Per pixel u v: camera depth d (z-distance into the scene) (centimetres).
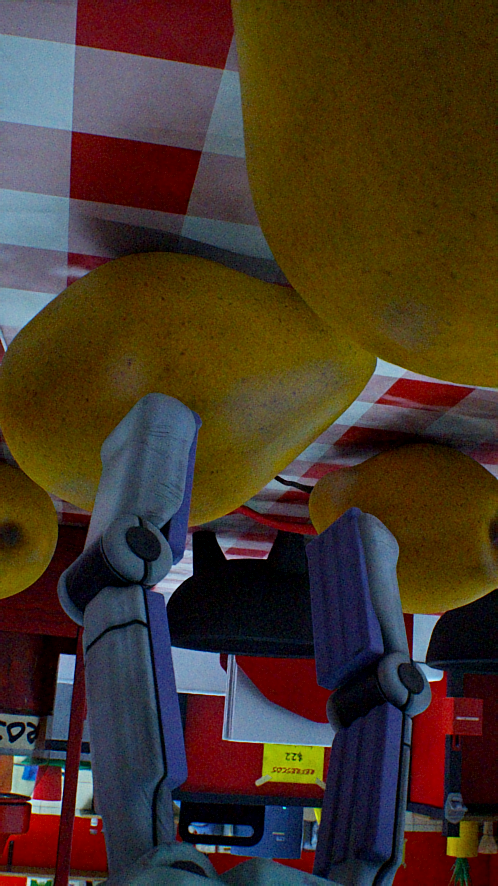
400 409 31.4
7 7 14.4
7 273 23.5
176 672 106.1
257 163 11.3
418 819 580.8
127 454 16.3
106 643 13.7
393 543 19.4
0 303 25.3
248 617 46.4
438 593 31.5
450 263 10.0
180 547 15.2
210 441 19.3
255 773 297.2
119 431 17.3
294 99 10.1
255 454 20.2
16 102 16.8
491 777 313.3
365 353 21.8
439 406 30.9
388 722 15.8
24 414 19.8
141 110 16.8
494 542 31.4
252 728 64.9
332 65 9.5
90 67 15.7
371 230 10.2
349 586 18.1
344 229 10.5
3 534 37.8
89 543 15.3
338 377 21.1
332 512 33.9
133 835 11.8
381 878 13.8
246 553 58.7
